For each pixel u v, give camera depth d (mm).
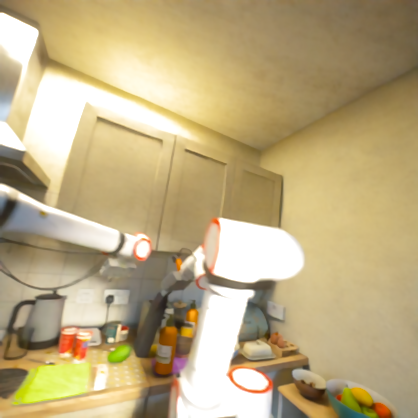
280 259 412
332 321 1167
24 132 1179
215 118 1669
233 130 1798
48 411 664
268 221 1594
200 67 1223
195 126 1746
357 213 1165
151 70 1289
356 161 1228
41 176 1043
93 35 1113
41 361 867
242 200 1496
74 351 900
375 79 1158
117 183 1107
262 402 512
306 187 1504
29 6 1009
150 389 813
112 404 765
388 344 939
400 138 1057
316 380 1036
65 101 1312
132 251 741
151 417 821
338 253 1213
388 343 939
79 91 1356
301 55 1077
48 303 1013
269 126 1682
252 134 1821
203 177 1362
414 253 923
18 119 1081
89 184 1044
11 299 1094
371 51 1014
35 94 1208
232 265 392
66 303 1203
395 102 1110
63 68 1326
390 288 972
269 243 412
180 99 1507
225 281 402
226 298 417
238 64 1173
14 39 1026
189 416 461
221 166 1439
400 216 993
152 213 1171
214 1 894
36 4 996
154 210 1178
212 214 1365
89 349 1018
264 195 1603
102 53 1214
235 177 1477
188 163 1320
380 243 1042
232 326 438
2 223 456
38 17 1056
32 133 1215
